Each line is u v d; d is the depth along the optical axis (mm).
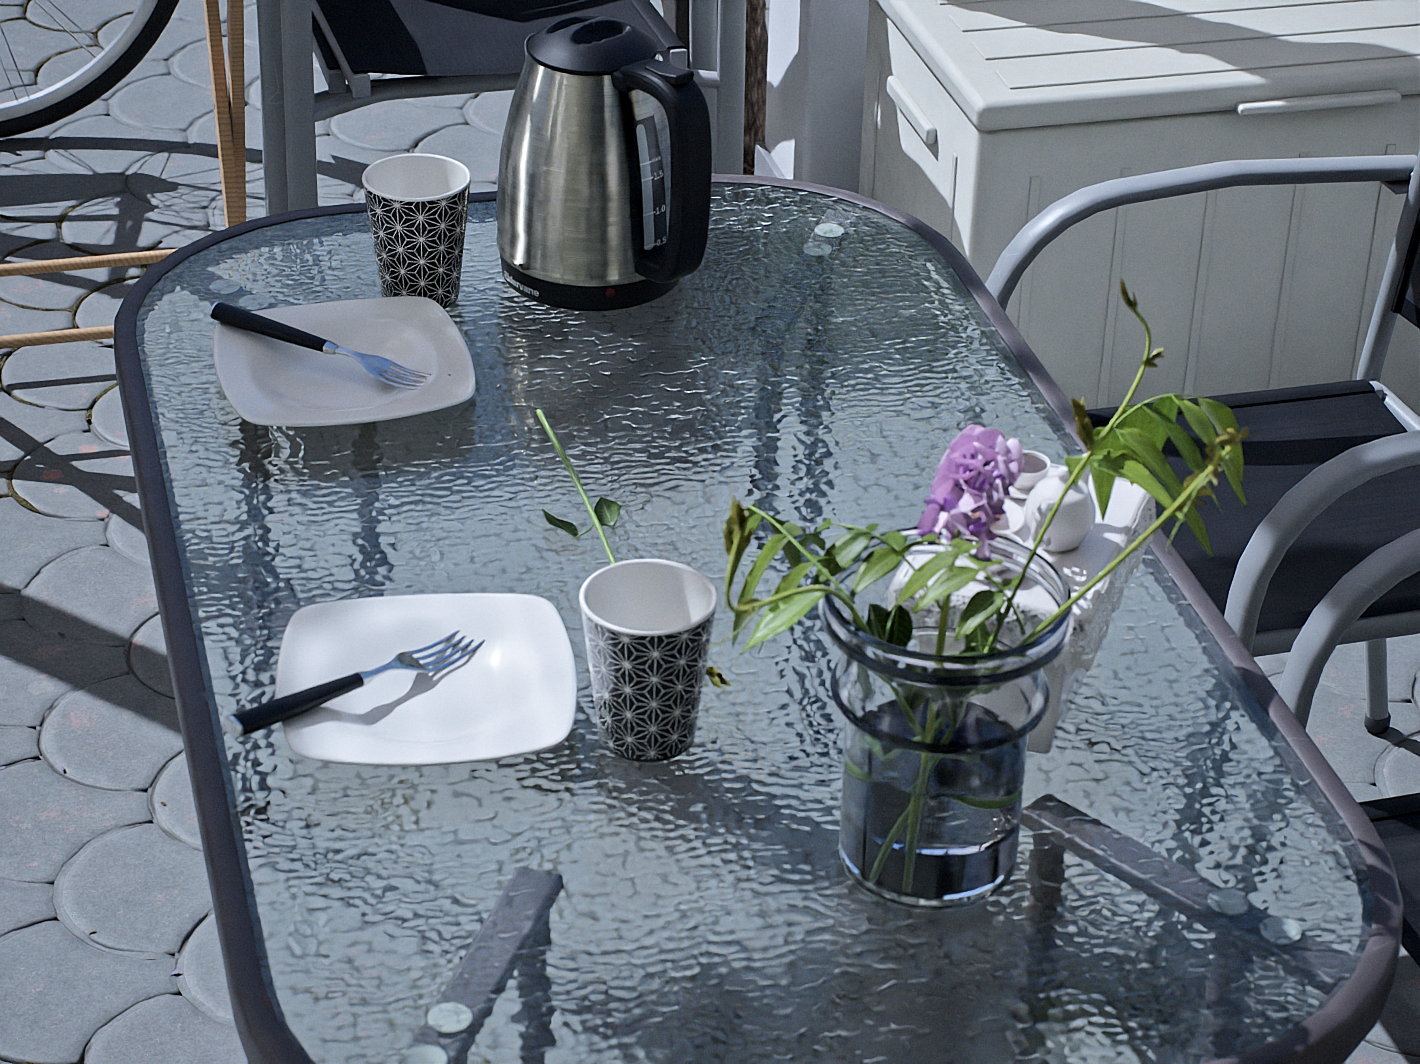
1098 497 1835
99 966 2828
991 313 2450
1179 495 1771
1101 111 3404
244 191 3726
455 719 1941
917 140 3620
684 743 1920
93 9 4810
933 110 3547
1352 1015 1727
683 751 1924
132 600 3359
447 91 3471
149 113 4473
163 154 4354
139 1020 2765
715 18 3548
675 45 3473
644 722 1894
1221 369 3643
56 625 3313
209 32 3594
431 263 2400
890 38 3680
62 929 2873
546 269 2420
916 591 1686
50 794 3052
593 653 1883
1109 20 3581
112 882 2935
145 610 3342
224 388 2266
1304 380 3683
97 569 3411
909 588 1692
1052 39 3520
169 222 4166
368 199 2386
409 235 2381
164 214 4187
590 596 1900
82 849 2980
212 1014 2777
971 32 3540
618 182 2380
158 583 2087
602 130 2364
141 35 4336
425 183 2441
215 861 1820
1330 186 3546
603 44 2363
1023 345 2405
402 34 3511
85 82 4355
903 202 3703
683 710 1899
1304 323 3639
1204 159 3483
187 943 2865
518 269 2440
